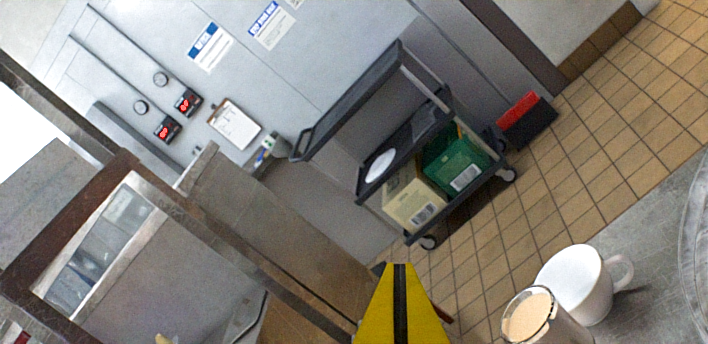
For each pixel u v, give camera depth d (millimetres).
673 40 2555
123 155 1096
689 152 2003
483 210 3026
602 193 2291
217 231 1158
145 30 3185
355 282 1638
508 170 2930
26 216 969
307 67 3227
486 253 2723
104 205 1181
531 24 3019
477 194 3203
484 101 3240
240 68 3257
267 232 1495
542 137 3020
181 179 1382
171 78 3312
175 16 3137
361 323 160
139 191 1115
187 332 1567
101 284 1512
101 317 1571
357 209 3628
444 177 2973
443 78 3197
